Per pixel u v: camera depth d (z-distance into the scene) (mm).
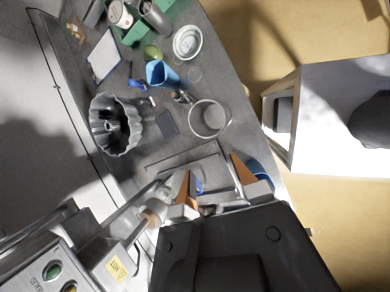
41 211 337
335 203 934
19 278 111
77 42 525
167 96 406
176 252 65
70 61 538
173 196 480
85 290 148
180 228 75
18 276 111
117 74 470
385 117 228
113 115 524
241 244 53
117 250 198
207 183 413
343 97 306
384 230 821
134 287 453
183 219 89
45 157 396
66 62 520
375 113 250
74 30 477
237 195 380
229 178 376
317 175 948
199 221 71
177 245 68
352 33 658
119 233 294
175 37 323
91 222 259
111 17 320
